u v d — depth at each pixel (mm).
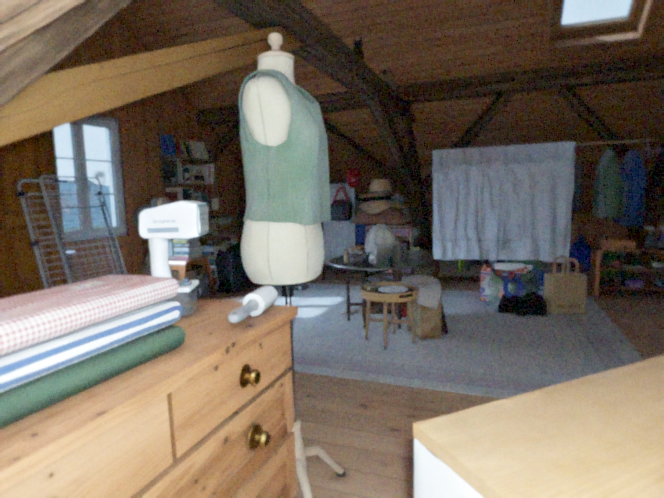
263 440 908
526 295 3921
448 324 3623
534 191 4445
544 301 3830
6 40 669
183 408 716
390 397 2356
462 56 4456
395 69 4764
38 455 473
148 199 5203
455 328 3509
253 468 927
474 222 4659
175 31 4794
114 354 665
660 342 3045
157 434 661
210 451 786
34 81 1020
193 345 813
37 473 485
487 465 481
